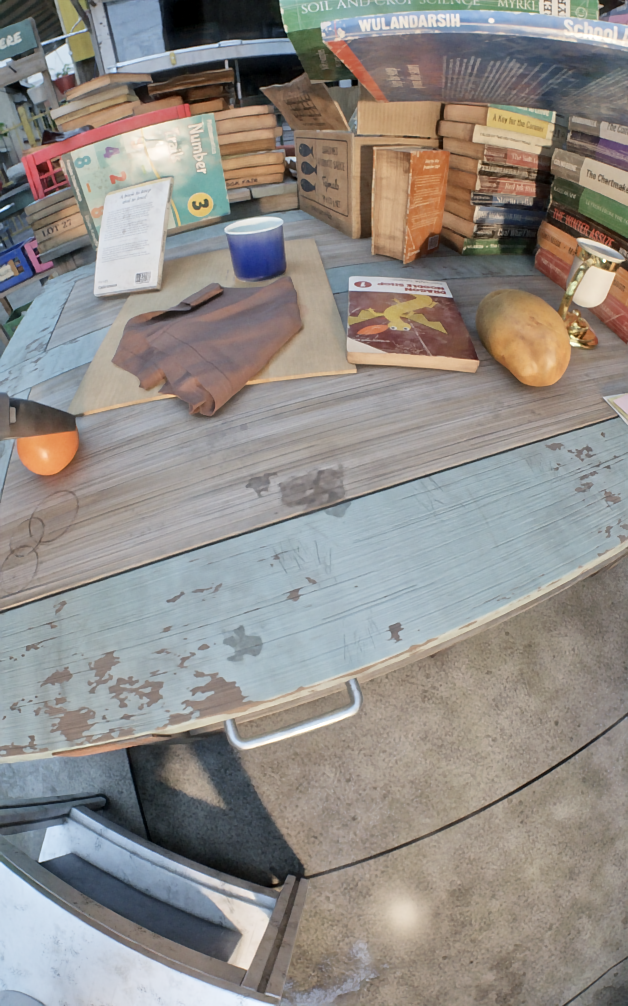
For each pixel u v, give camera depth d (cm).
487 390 31.6
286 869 50.9
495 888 45.5
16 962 15.1
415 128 40.0
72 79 101.5
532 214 46.0
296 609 21.8
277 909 35.6
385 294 38.9
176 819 55.8
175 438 29.9
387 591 22.1
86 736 17.6
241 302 39.7
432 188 41.0
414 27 8.6
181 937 29.5
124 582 23.0
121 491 27.2
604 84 10.4
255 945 33.6
